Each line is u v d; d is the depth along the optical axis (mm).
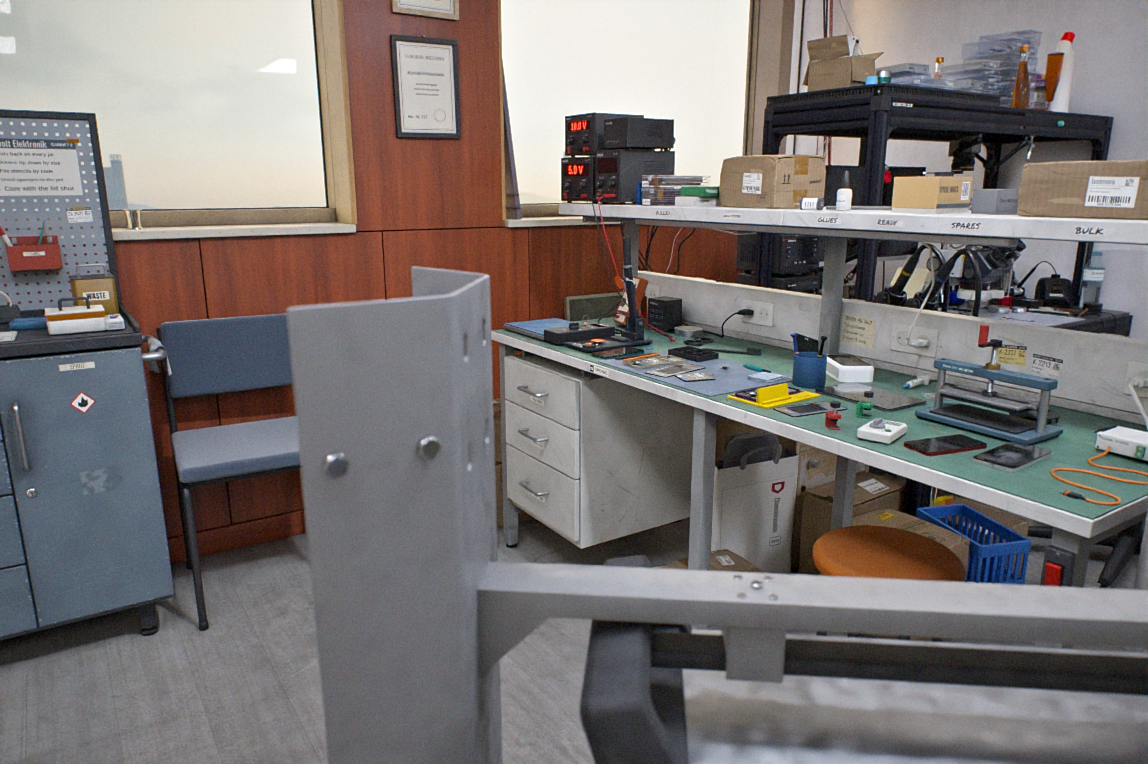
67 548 2027
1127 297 3023
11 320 2068
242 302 2625
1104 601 628
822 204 1921
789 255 2716
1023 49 2690
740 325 2450
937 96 2392
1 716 1896
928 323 1921
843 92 2368
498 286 3130
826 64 2453
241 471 2219
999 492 1238
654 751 557
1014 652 654
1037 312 2920
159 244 2459
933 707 682
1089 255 3080
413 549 575
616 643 632
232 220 2737
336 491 535
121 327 2036
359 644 568
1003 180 3351
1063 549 1182
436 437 567
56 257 2227
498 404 3025
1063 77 2864
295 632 2251
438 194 2917
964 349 1854
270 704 1938
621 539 2838
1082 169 1403
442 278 720
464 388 592
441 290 724
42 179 2219
